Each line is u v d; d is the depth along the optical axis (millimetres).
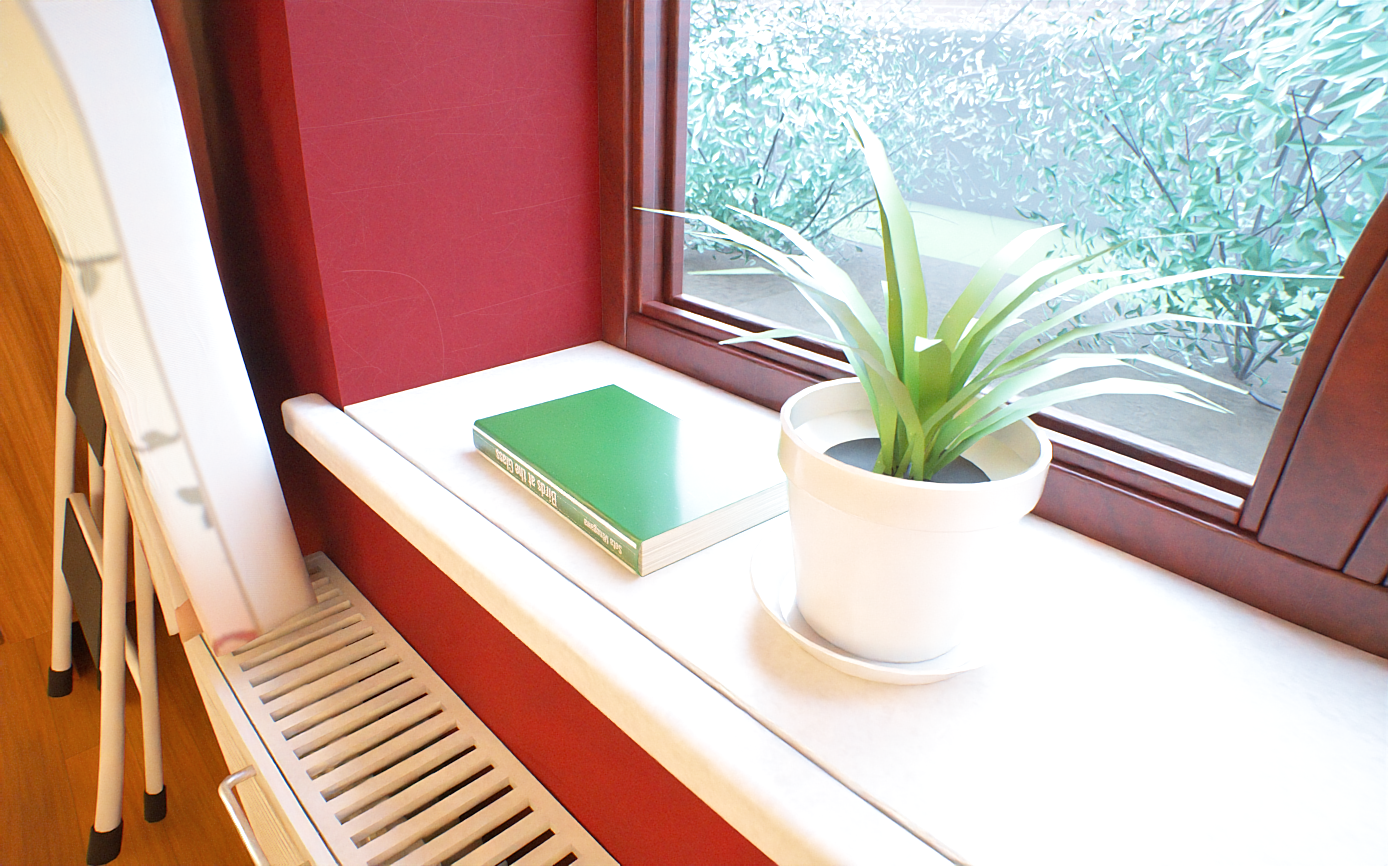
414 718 557
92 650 866
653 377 643
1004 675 338
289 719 545
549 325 679
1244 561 381
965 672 340
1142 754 297
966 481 335
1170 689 329
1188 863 254
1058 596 390
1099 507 432
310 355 596
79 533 922
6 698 1124
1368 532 340
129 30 439
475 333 631
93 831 863
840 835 266
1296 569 364
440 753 525
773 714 316
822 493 304
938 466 338
